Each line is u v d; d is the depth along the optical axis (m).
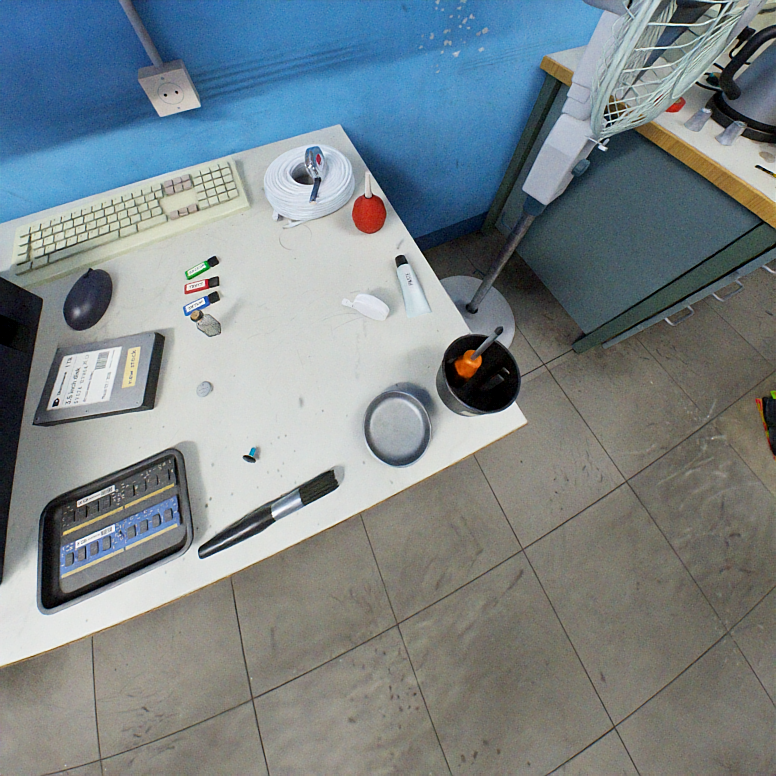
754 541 0.836
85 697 0.710
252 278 0.529
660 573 0.819
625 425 1.047
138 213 0.598
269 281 0.524
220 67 0.591
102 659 0.758
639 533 0.877
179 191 0.626
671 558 0.836
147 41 0.501
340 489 0.358
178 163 0.703
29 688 0.713
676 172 0.705
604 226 0.930
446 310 0.482
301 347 0.458
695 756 0.590
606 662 0.724
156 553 0.324
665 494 0.927
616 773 0.596
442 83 0.817
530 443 1.034
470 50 0.773
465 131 0.990
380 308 0.441
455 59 0.777
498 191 1.313
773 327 1.209
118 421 0.406
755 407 1.047
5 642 0.279
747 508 0.885
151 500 0.353
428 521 0.927
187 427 0.401
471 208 1.379
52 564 0.315
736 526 0.862
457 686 0.720
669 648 0.725
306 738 0.673
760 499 0.894
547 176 0.621
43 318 0.498
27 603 0.299
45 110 0.529
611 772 0.599
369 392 0.419
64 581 0.309
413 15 0.656
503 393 0.372
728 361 1.146
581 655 0.736
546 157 0.600
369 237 0.569
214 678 0.740
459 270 1.438
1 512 0.337
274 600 0.833
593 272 1.023
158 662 0.758
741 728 0.606
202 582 0.312
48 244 0.560
